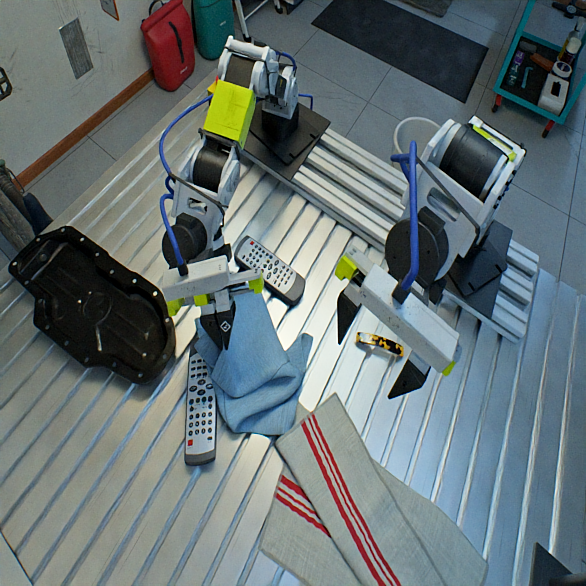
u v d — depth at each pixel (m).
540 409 0.757
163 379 0.755
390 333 0.824
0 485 0.666
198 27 2.649
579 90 2.240
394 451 0.704
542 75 2.640
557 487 0.697
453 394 0.762
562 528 0.656
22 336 0.789
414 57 2.900
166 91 2.586
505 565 0.626
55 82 2.070
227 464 0.683
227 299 0.675
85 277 0.864
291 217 0.978
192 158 0.662
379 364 0.788
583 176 2.318
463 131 0.446
